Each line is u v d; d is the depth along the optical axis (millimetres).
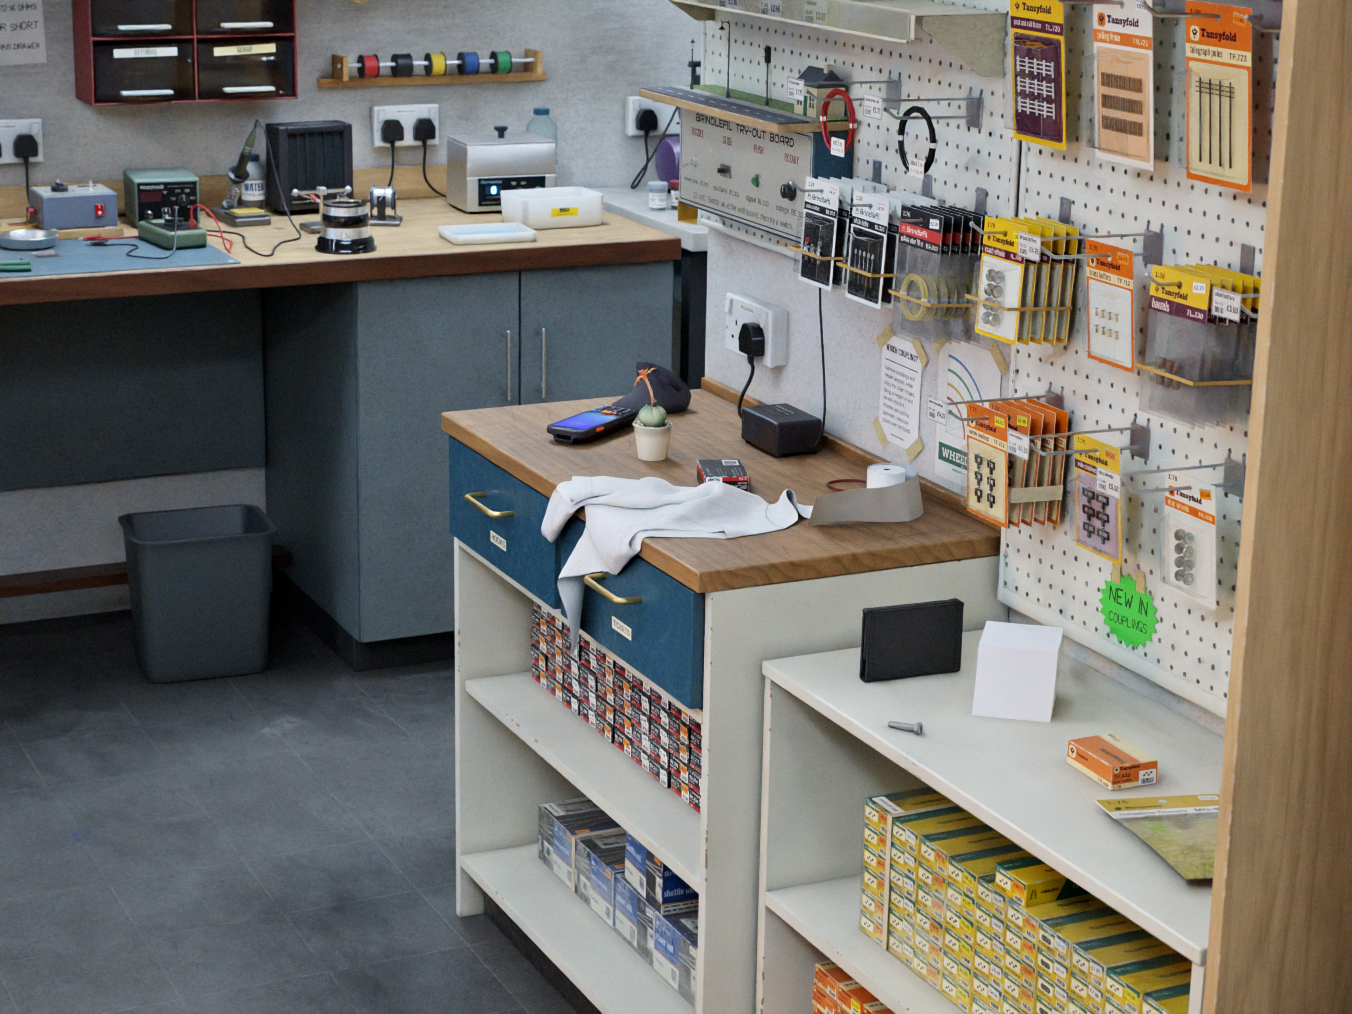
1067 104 2998
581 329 5081
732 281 3893
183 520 5165
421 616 5085
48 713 4872
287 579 5497
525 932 3763
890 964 2987
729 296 3841
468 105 5550
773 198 3556
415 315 4919
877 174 3409
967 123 3194
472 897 4023
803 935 3095
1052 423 3038
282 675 5104
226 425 5459
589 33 5631
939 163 3268
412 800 4487
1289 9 2098
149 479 5446
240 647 5075
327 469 5136
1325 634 2276
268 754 4687
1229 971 2327
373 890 4118
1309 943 2363
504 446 3620
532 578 3552
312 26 5355
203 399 5423
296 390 5276
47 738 4745
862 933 3067
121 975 3808
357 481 4973
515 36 5558
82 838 4299
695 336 5264
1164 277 2716
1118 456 2871
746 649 3111
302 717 4876
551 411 3829
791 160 3497
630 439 3672
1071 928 2692
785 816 3164
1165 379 2713
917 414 3429
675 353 5924
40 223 4958
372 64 5353
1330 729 2307
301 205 5280
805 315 3692
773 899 3160
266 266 4741
